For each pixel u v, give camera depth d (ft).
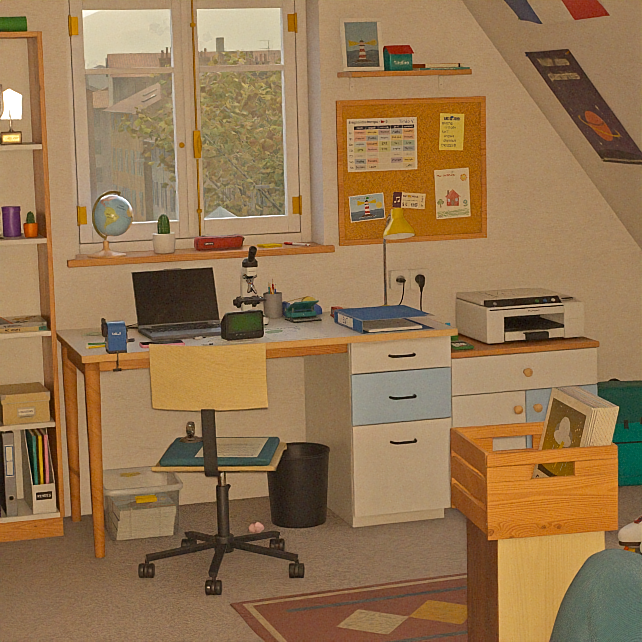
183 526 20.769
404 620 16.955
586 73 20.442
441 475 20.589
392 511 20.453
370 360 20.110
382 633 16.579
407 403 20.328
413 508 20.533
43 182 19.821
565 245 23.012
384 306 21.130
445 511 21.174
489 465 14.240
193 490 21.847
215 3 21.675
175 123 21.730
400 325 20.356
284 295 21.879
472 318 21.789
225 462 18.127
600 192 23.044
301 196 22.326
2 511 20.450
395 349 20.189
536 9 20.013
